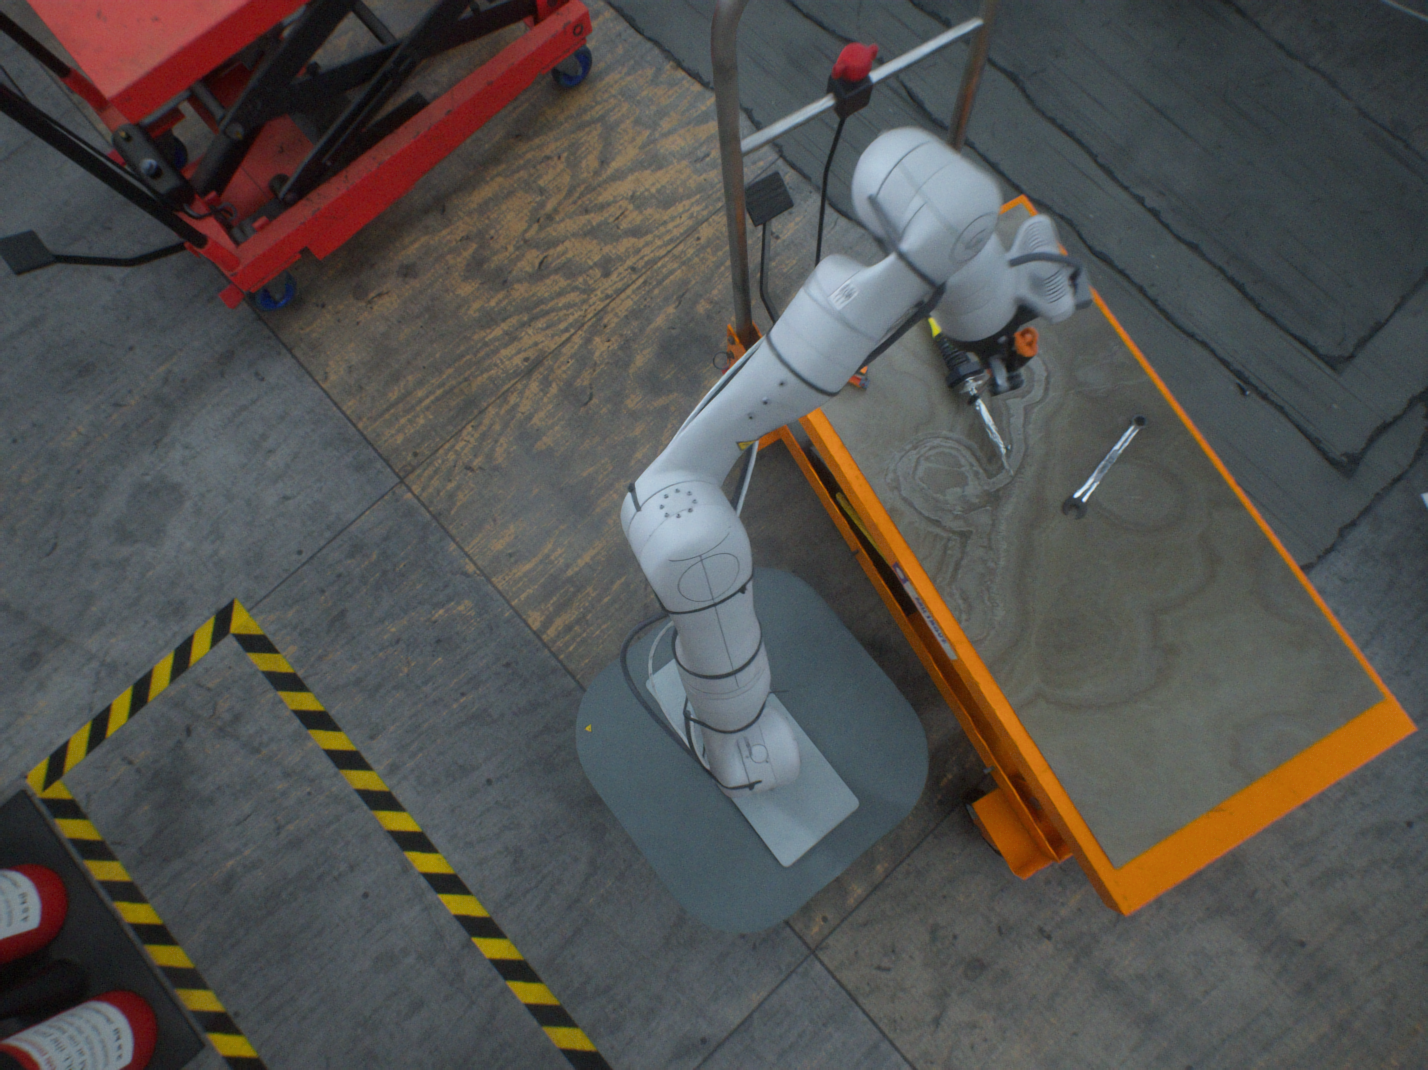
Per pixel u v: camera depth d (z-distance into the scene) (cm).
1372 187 180.7
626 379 177.4
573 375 177.9
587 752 133.5
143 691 167.2
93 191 189.8
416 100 171.3
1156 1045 149.9
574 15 171.5
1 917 143.3
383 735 164.3
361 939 157.0
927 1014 151.9
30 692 167.8
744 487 75.0
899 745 132.4
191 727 165.6
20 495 176.1
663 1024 152.7
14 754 165.5
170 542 173.2
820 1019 152.2
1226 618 111.9
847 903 155.9
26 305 184.7
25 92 195.5
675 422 175.3
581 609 168.1
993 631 112.4
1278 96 185.7
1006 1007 151.7
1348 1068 148.3
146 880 160.1
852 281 59.3
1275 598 112.2
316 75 149.9
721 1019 152.6
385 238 185.5
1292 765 108.3
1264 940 152.7
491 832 160.1
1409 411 171.1
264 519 173.6
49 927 153.7
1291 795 107.5
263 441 176.9
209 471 176.0
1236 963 152.1
